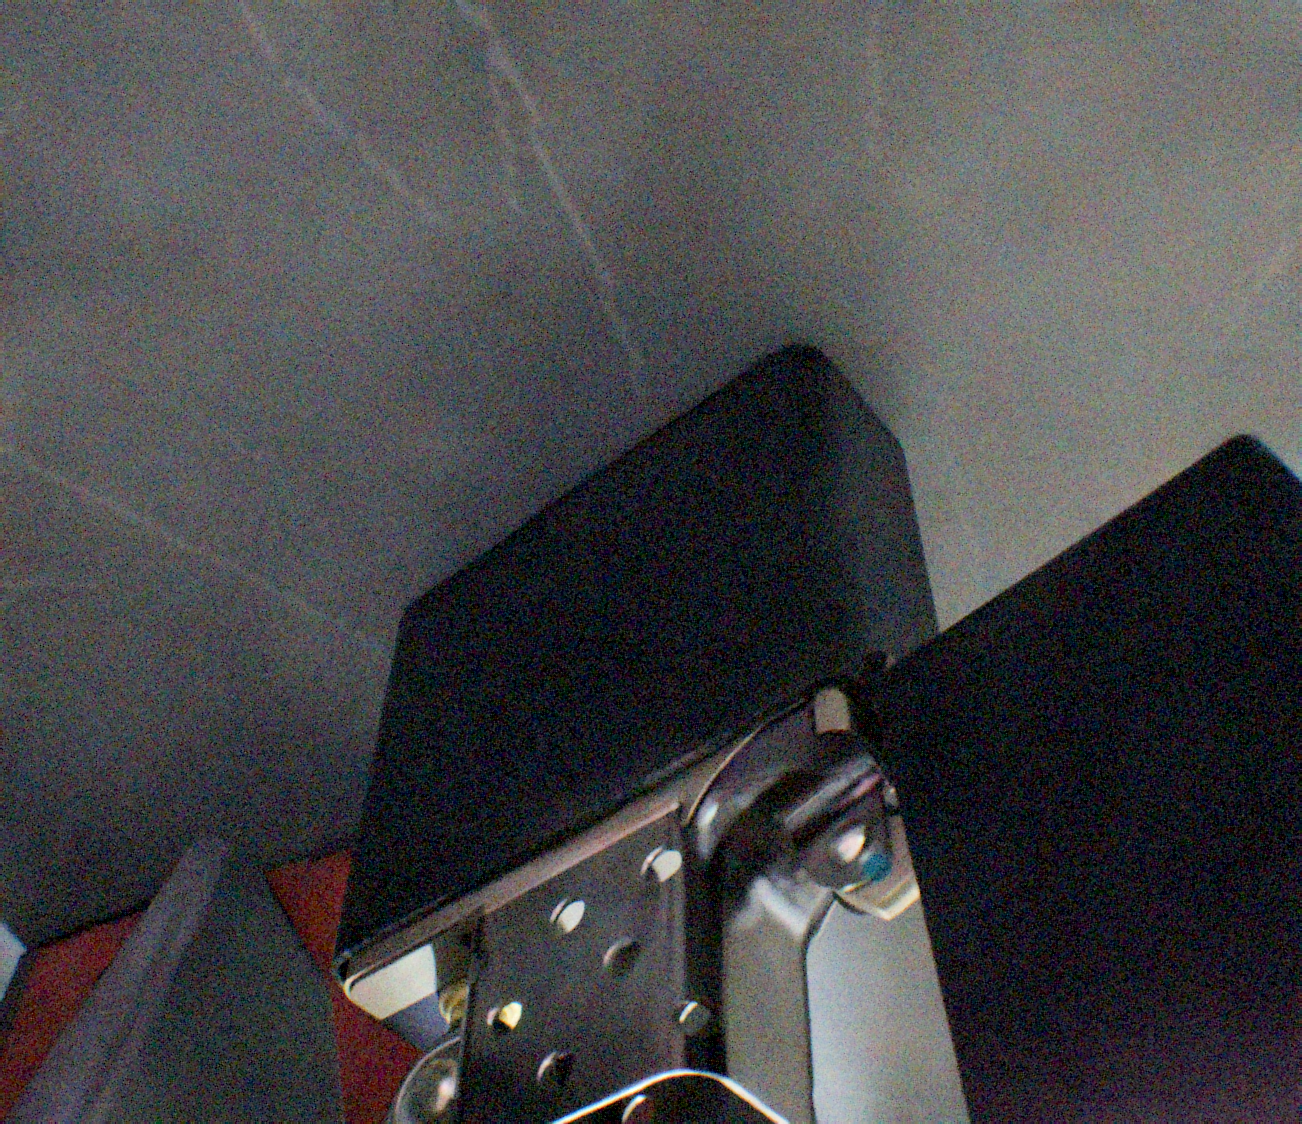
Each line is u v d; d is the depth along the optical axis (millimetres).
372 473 118
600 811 88
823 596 88
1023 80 100
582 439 116
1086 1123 54
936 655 77
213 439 116
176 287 109
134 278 109
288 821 138
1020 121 101
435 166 104
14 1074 134
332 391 114
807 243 107
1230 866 58
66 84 100
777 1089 75
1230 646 65
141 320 111
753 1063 75
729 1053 74
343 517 120
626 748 90
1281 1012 52
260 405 114
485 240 107
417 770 104
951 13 97
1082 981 59
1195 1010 54
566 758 93
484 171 104
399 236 107
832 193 105
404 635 119
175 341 111
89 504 119
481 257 108
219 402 114
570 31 99
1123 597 71
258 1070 80
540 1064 78
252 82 101
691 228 106
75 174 104
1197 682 65
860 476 101
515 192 105
